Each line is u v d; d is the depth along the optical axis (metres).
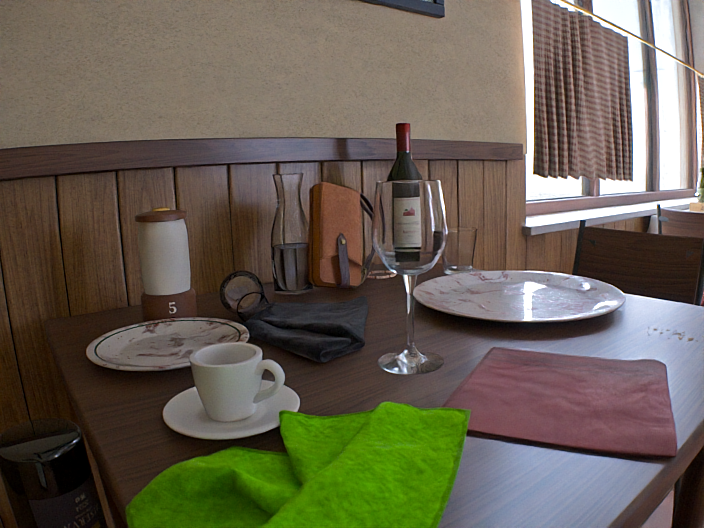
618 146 1.825
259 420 0.421
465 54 1.347
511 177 1.522
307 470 0.338
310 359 0.585
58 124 0.787
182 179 0.935
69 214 0.820
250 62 0.986
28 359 0.796
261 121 1.017
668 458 0.328
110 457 0.368
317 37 1.069
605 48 1.740
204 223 0.972
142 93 0.868
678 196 2.884
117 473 0.346
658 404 0.403
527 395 0.454
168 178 0.920
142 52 0.856
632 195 2.431
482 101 1.406
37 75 0.752
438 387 0.495
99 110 0.826
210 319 0.696
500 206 1.503
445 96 1.317
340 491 0.300
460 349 0.598
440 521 0.293
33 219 0.782
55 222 0.806
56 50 0.764
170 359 0.572
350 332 0.621
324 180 1.125
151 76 0.873
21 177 0.746
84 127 0.815
